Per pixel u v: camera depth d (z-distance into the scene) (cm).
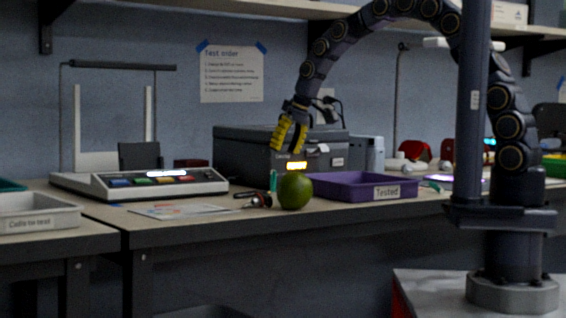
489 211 132.5
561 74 313.4
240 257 223.6
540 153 139.6
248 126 186.7
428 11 145.0
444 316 131.5
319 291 243.8
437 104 269.6
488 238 139.8
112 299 199.8
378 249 258.4
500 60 138.6
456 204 133.2
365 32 156.3
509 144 135.3
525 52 295.6
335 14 208.9
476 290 137.9
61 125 169.4
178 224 127.5
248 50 218.4
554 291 136.3
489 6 130.9
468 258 288.2
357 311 255.0
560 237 324.1
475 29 130.7
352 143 191.2
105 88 193.1
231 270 222.1
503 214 132.5
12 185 147.6
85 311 123.6
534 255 136.5
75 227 121.8
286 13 209.6
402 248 265.6
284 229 140.7
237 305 224.6
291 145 169.6
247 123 220.7
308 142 177.3
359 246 252.8
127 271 129.5
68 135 188.3
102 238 118.8
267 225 138.2
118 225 125.2
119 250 120.7
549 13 304.4
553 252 322.0
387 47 252.0
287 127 164.9
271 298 232.1
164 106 203.7
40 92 183.2
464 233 285.4
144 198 150.5
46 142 185.2
